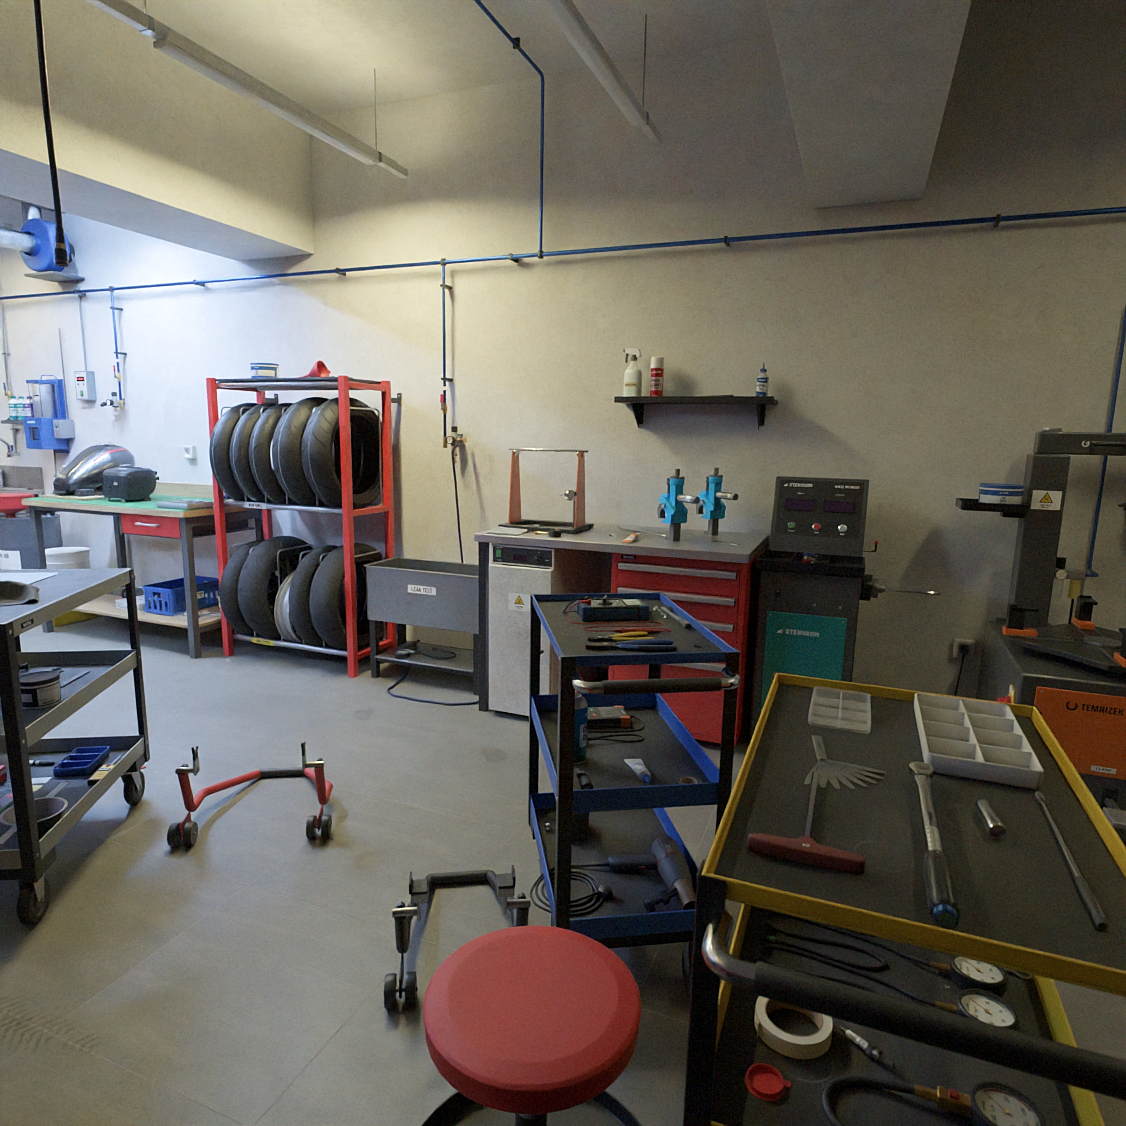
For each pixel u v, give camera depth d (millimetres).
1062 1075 600
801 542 3304
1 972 1822
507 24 3195
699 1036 823
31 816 1910
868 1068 976
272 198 3979
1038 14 2880
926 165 2741
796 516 3322
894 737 1216
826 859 840
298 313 4424
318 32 3285
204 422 4842
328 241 4265
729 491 3629
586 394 3826
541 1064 1001
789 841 866
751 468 3572
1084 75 2857
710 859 823
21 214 5178
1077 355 3010
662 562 3143
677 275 3558
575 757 1862
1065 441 2898
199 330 4734
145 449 5083
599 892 1836
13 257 5277
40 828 2071
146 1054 1593
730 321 3500
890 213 3180
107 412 5166
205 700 3670
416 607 3862
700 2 3005
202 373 4781
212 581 4730
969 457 3215
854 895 793
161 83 3315
